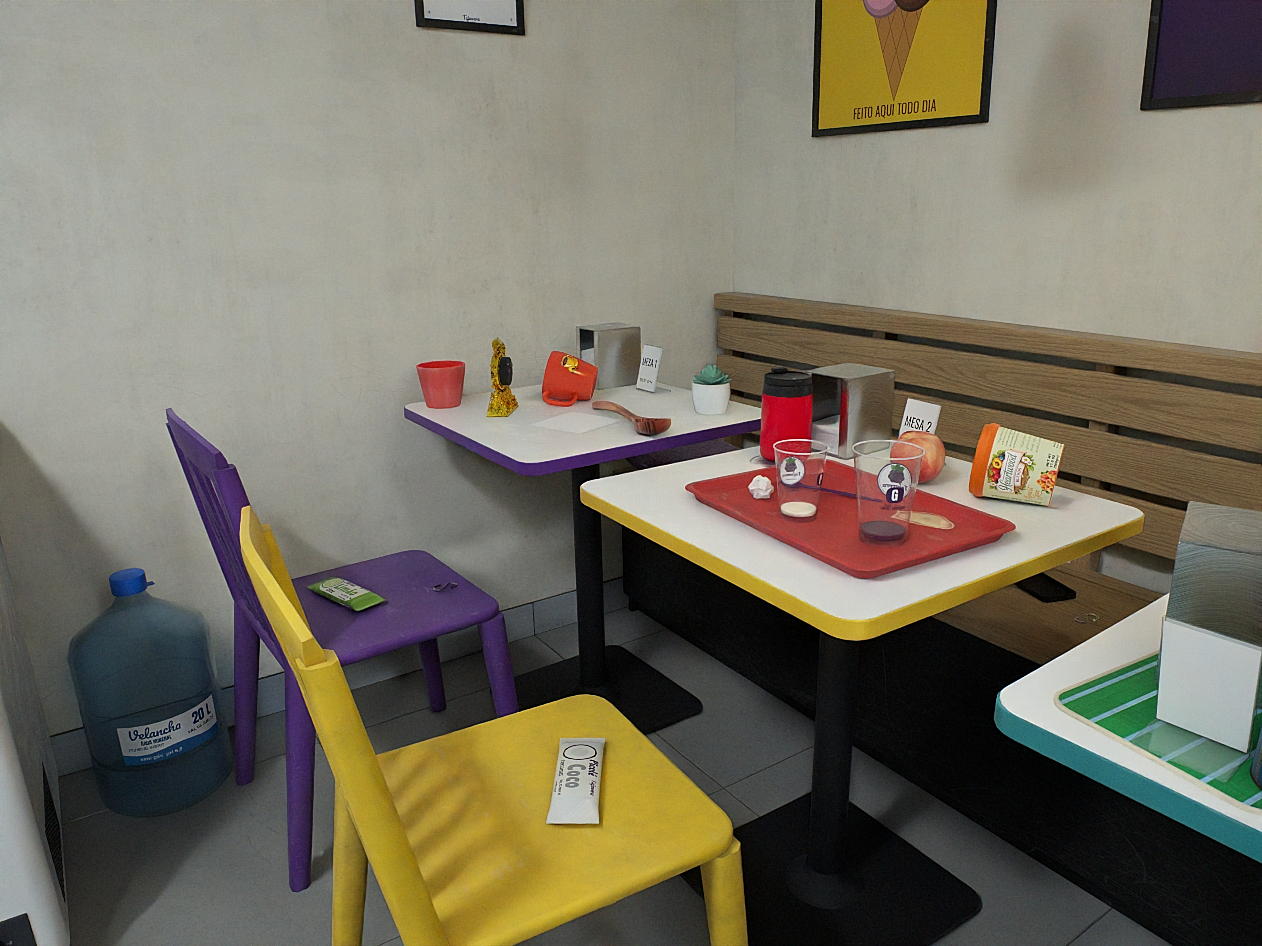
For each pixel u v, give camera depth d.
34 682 1.734
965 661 1.634
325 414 2.067
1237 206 1.500
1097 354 1.663
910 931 1.446
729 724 2.083
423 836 1.095
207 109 1.786
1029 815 1.570
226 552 1.635
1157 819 1.366
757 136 2.455
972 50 1.861
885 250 2.157
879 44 2.056
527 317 2.300
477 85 2.086
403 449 2.195
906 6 1.976
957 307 2.015
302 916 1.526
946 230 2.003
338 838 1.229
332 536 2.144
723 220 2.578
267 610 0.867
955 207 1.972
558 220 2.286
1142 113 1.603
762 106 2.418
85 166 1.692
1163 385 1.583
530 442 1.706
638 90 2.326
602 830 1.102
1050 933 1.455
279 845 1.701
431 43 2.004
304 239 1.952
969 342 1.896
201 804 1.822
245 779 1.883
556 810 1.115
